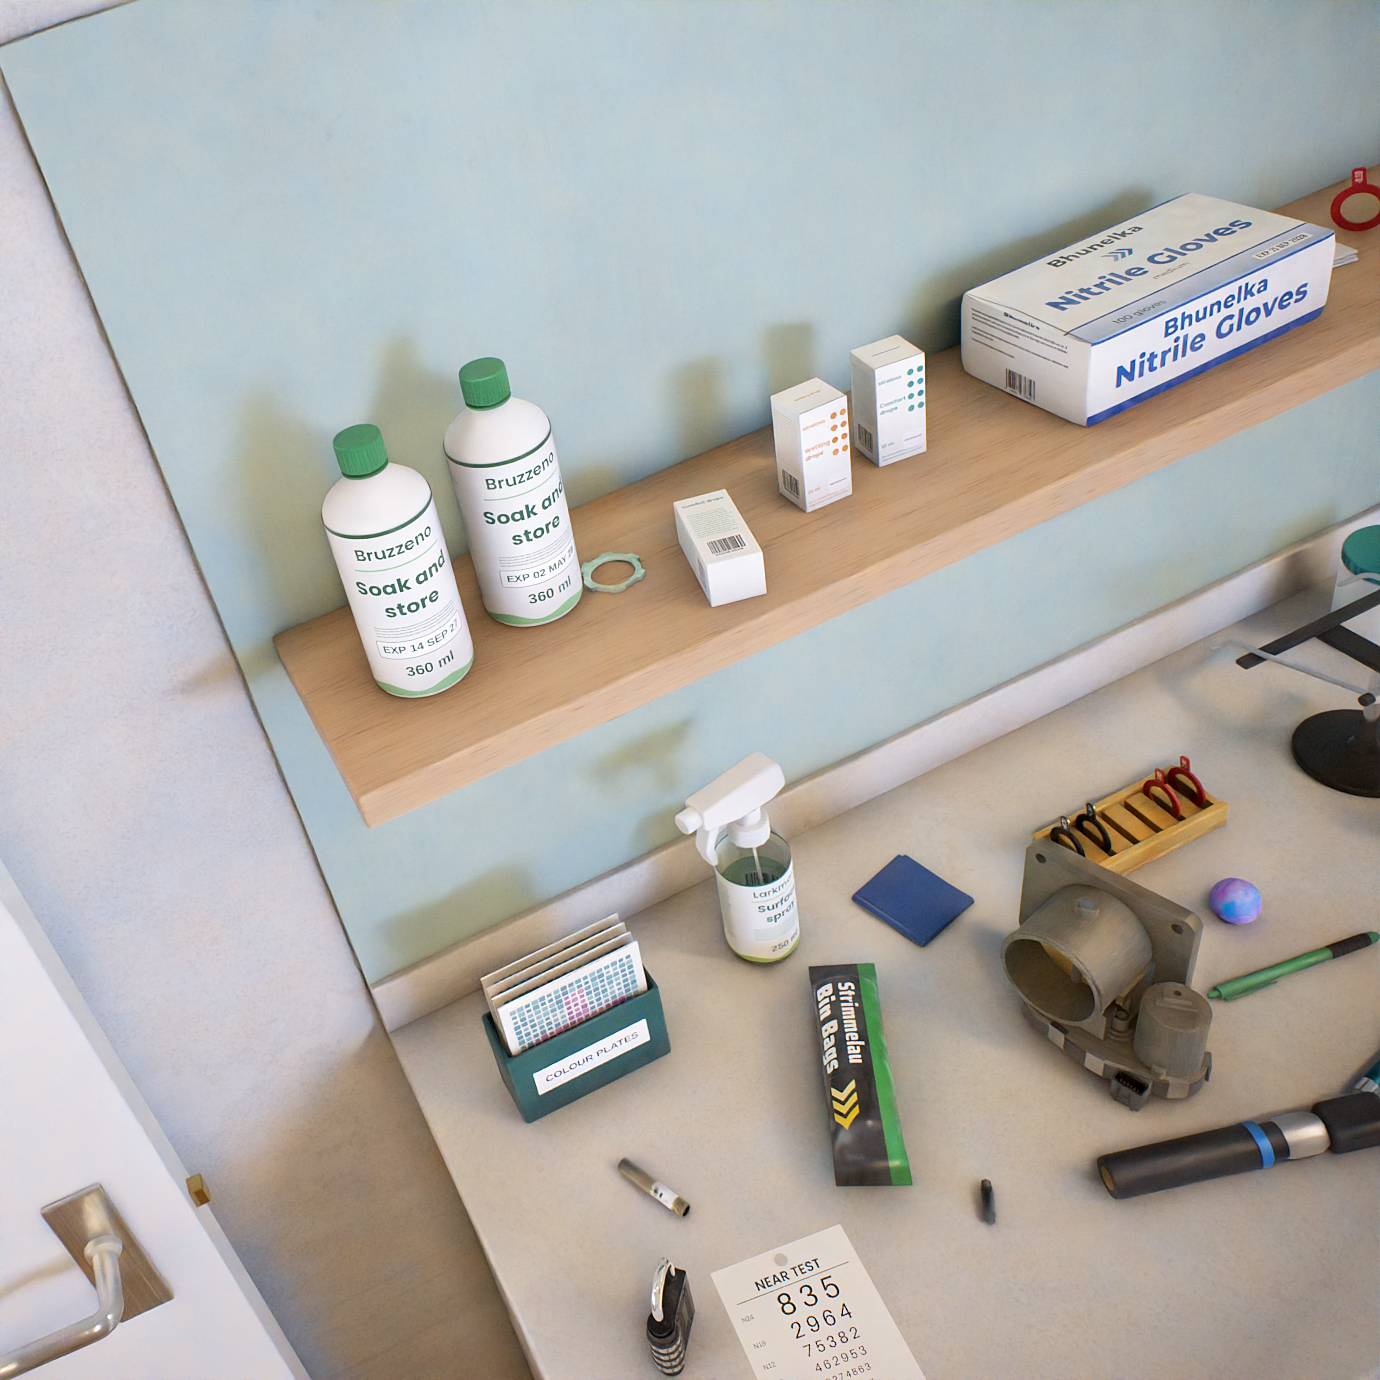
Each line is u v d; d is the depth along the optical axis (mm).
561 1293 970
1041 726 1288
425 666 837
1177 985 962
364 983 1169
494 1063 1136
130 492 872
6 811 956
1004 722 1279
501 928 1173
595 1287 967
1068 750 1257
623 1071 1092
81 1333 856
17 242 773
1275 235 931
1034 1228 928
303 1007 1157
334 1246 1335
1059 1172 954
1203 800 1147
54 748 944
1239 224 955
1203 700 1266
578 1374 923
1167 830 1132
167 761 984
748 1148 1023
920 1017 1076
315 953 1131
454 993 1189
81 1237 897
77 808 976
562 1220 1013
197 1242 947
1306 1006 1007
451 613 832
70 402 829
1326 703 1228
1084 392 900
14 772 942
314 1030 1175
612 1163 1039
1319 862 1101
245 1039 1151
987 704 1257
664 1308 890
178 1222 929
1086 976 962
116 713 949
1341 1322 841
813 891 1198
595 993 1043
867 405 921
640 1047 1085
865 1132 964
